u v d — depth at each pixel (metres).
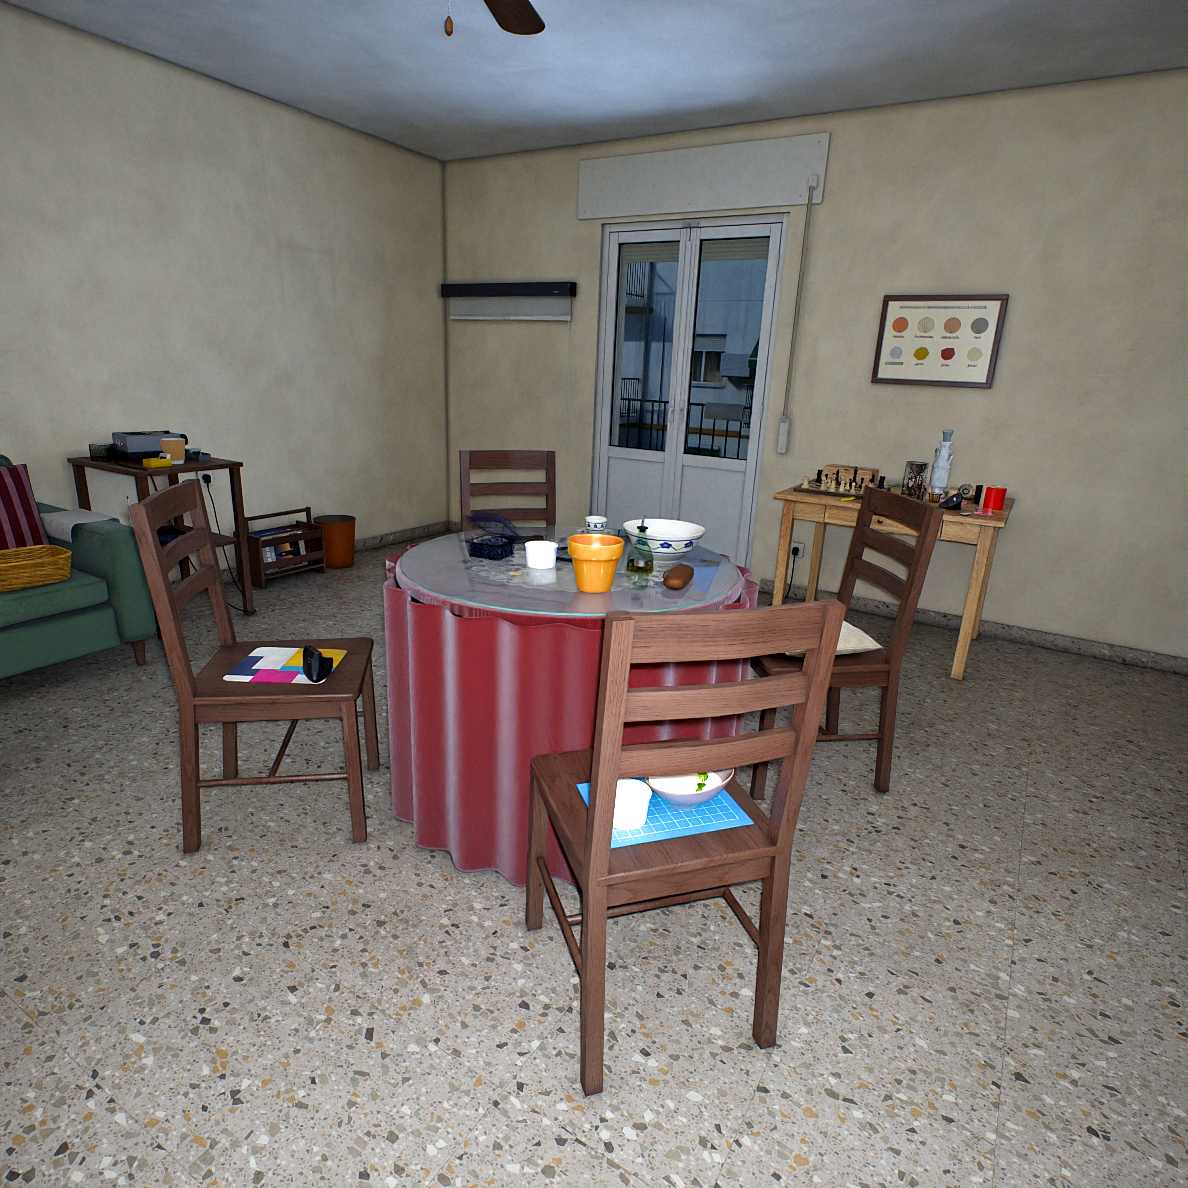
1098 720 3.031
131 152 3.463
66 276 3.336
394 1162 1.248
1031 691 3.287
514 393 5.228
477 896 1.876
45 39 3.110
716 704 1.198
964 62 3.126
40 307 3.274
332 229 4.452
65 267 3.326
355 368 4.791
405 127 4.362
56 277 3.304
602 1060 1.368
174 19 3.061
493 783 1.857
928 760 2.649
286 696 1.903
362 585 4.360
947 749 2.735
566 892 1.904
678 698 1.178
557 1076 1.412
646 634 1.116
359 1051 1.444
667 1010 1.568
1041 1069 1.472
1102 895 1.985
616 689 1.133
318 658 1.988
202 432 4.007
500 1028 1.508
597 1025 1.347
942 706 3.095
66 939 1.682
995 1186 1.253
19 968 1.598
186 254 3.760
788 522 3.618
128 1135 1.271
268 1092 1.356
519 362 5.145
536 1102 1.360
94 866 1.920
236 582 4.308
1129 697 3.271
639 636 1.115
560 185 4.674
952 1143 1.321
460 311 5.284
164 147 3.579
